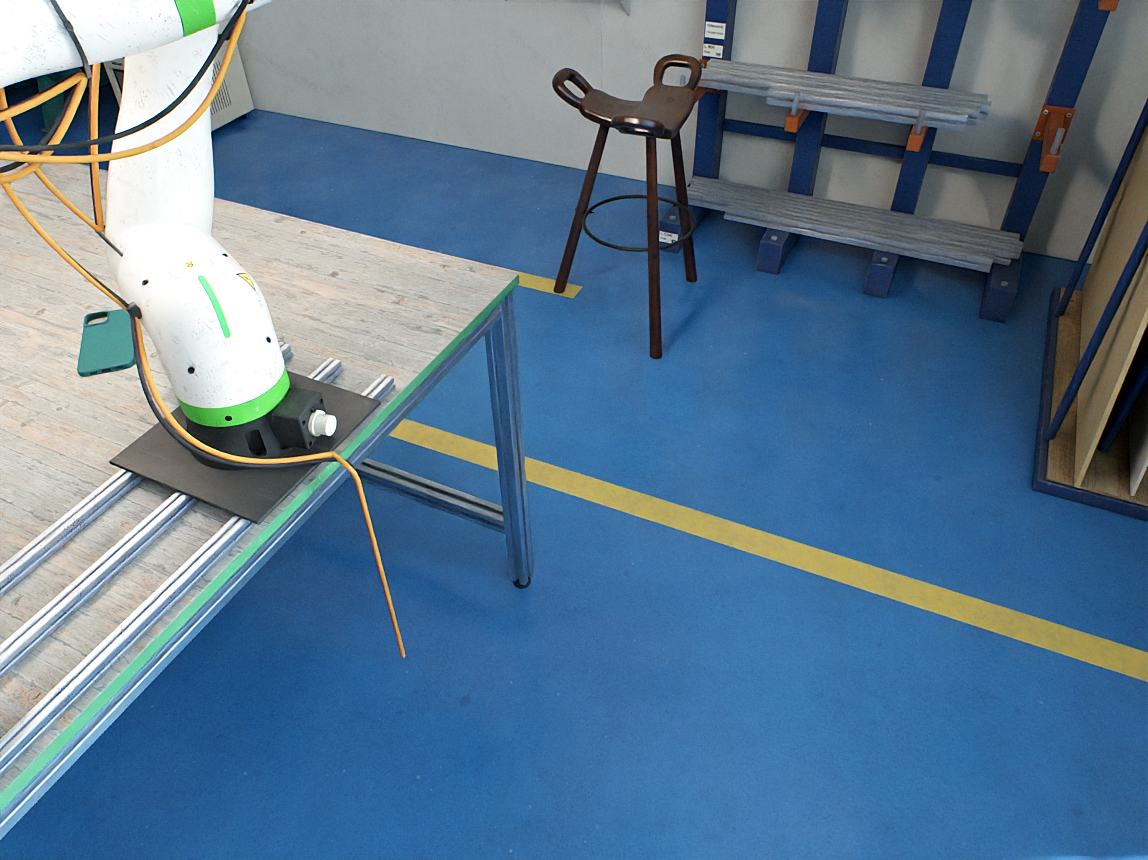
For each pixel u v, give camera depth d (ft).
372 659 6.146
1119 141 9.059
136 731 5.762
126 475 3.586
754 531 6.980
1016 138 9.464
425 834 5.213
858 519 7.057
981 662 6.029
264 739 5.700
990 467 7.480
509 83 11.735
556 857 5.097
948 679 5.934
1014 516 7.047
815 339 8.945
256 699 5.924
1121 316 6.780
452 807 5.333
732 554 6.806
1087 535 6.880
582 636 6.257
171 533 3.427
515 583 6.577
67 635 3.070
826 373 8.514
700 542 6.905
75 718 2.824
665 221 10.101
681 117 7.891
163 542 3.392
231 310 3.170
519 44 11.317
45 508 3.545
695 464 7.581
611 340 9.004
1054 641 6.144
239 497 3.449
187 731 5.754
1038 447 7.531
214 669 6.110
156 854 5.156
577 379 8.521
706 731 5.680
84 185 5.812
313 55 12.859
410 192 11.663
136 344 3.220
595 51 10.927
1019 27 8.817
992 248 9.204
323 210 11.321
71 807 5.381
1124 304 6.775
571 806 5.323
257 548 3.431
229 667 6.120
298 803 5.372
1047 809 5.251
